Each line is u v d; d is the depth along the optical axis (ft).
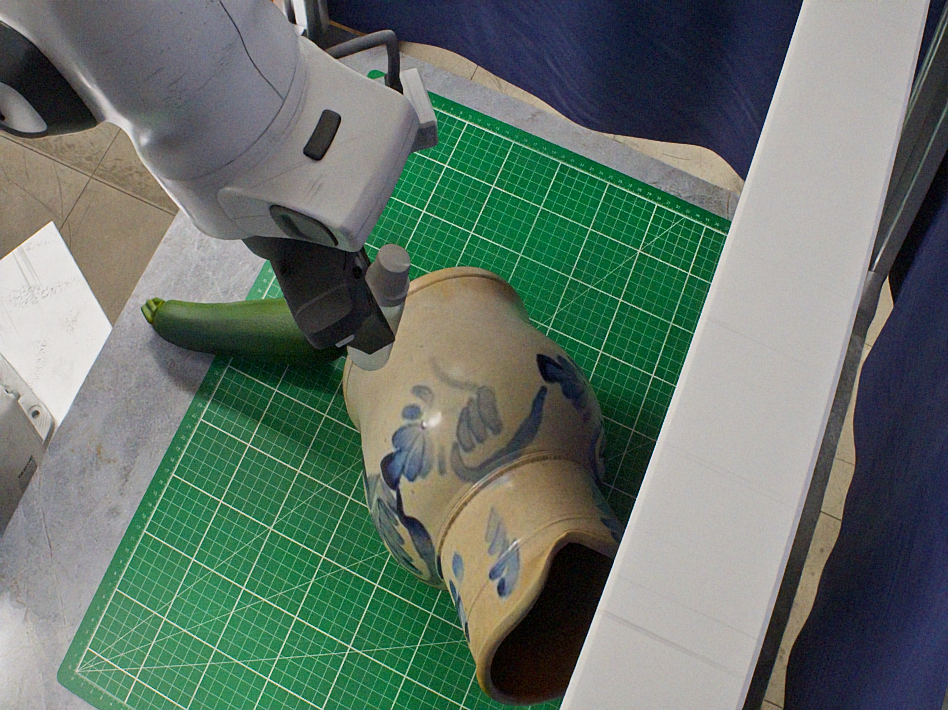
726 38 3.290
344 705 2.956
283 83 1.634
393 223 3.565
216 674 2.983
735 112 3.494
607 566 2.742
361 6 3.796
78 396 3.323
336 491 3.203
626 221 3.575
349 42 1.784
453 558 2.590
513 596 2.405
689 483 0.839
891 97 0.991
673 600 0.803
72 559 3.115
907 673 1.756
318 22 3.844
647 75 3.481
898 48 1.015
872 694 1.954
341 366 3.362
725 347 0.885
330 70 1.698
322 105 1.678
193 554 3.121
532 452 2.608
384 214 3.579
